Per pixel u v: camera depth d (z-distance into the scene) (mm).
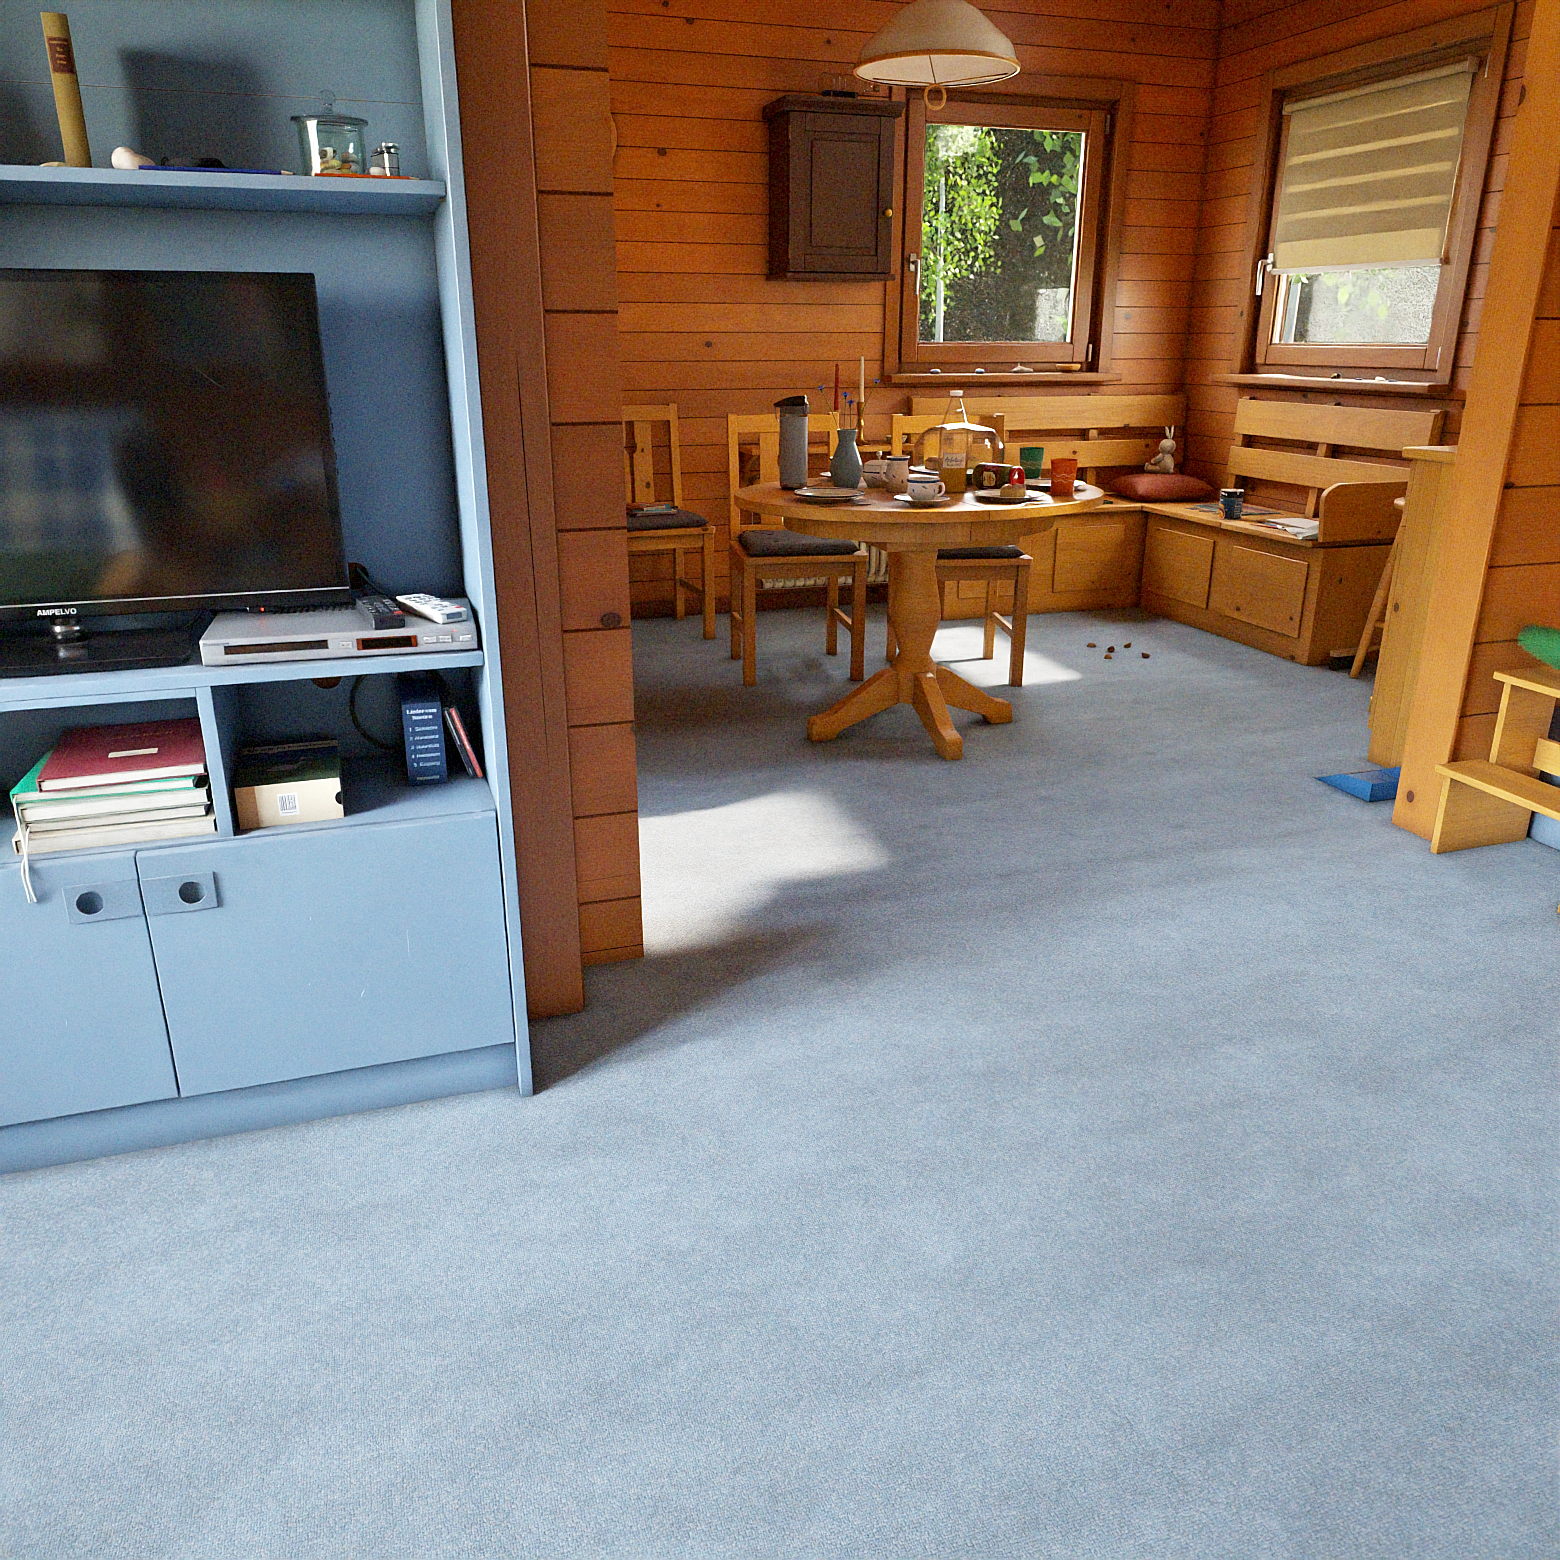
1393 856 2876
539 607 1962
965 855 2877
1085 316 5515
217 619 1779
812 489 3394
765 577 4155
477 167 1740
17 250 1699
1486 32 4051
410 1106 1939
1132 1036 2136
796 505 3237
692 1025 2168
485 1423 1375
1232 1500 1286
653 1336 1495
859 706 3684
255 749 1900
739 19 4672
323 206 1708
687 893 2679
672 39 4622
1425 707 2935
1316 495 4927
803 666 4513
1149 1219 1694
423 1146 1844
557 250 1959
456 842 1812
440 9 1467
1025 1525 1258
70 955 1690
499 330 1816
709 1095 1968
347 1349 1475
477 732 2060
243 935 1756
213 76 1707
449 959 1866
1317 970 2359
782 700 4093
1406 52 4355
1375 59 4485
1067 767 3464
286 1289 1567
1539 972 2353
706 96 4720
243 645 1694
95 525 1691
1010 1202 1727
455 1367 1450
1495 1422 1378
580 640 2168
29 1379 1432
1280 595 4607
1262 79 5054
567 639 2160
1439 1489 1298
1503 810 2913
